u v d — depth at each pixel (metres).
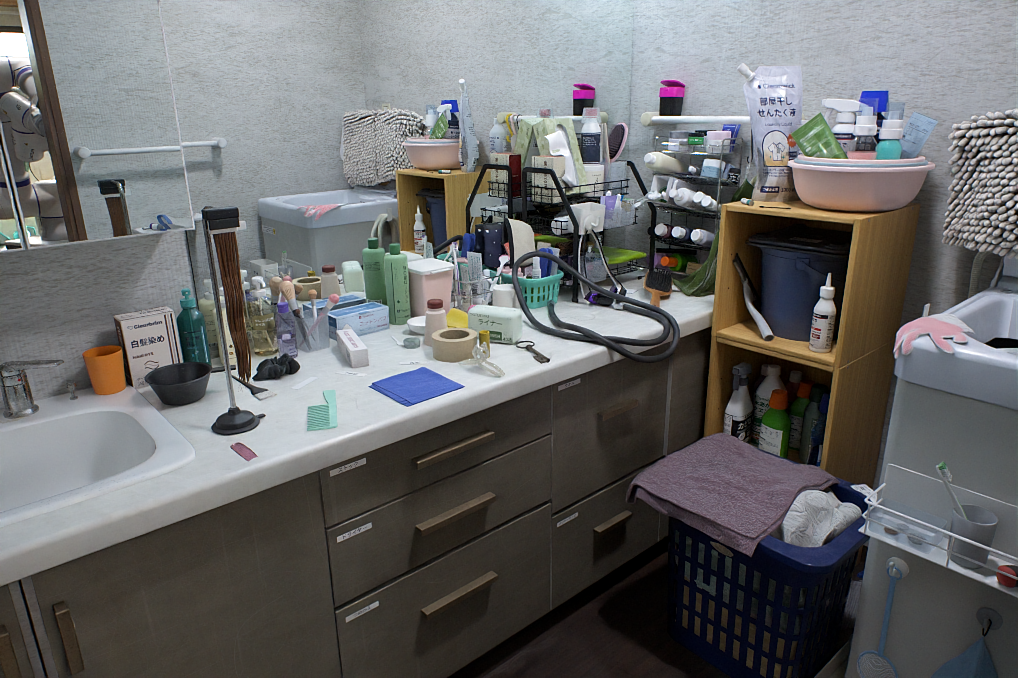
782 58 1.979
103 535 1.023
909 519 1.248
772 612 1.646
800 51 1.937
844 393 1.747
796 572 1.506
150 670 1.153
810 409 1.912
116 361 1.427
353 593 1.396
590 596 2.008
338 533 1.338
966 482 1.253
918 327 1.308
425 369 1.540
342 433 1.270
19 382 1.328
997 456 1.206
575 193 2.135
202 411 1.372
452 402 1.409
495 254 2.096
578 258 2.027
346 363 1.613
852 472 1.913
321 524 1.307
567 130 2.144
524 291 1.997
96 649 1.087
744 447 1.878
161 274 1.541
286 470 1.196
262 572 1.249
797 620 1.609
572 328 1.744
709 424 2.025
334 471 1.299
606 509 1.905
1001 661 1.276
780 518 1.555
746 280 1.943
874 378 1.858
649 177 2.408
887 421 1.983
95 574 1.060
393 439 1.332
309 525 1.291
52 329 1.429
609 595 2.011
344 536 1.348
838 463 1.830
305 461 1.217
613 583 2.061
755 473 1.669
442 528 1.516
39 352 1.423
